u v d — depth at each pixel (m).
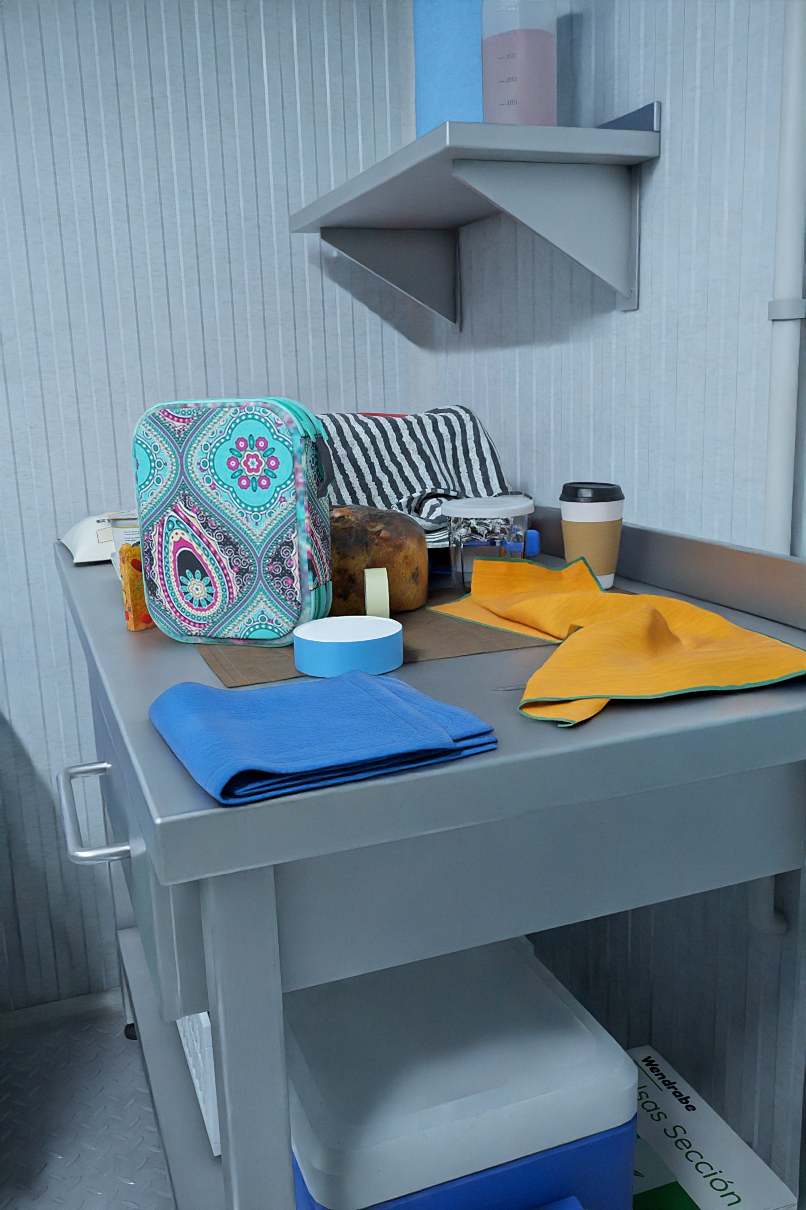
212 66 1.555
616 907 0.750
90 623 1.007
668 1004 1.271
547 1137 0.799
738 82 0.985
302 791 0.575
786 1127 1.083
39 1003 1.733
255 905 0.607
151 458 0.876
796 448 0.966
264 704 0.688
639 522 1.221
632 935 1.337
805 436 0.953
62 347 1.555
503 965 0.969
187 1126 1.201
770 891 1.030
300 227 1.522
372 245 1.559
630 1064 0.839
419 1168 0.762
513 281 1.444
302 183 1.634
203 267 1.606
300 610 0.865
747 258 0.997
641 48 1.118
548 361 1.377
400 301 1.725
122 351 1.587
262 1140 0.639
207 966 0.634
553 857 0.722
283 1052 0.633
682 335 1.104
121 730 0.694
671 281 1.115
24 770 1.654
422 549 0.993
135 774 0.620
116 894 1.630
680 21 1.055
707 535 1.100
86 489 1.606
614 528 1.044
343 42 1.617
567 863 0.727
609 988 1.409
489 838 0.701
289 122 1.611
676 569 1.038
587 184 1.135
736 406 1.035
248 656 0.860
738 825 0.776
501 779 0.615
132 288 1.574
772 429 0.939
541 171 1.113
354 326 1.708
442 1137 0.768
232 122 1.581
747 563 0.936
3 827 1.660
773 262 0.968
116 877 1.625
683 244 1.086
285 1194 0.652
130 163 1.542
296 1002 0.924
